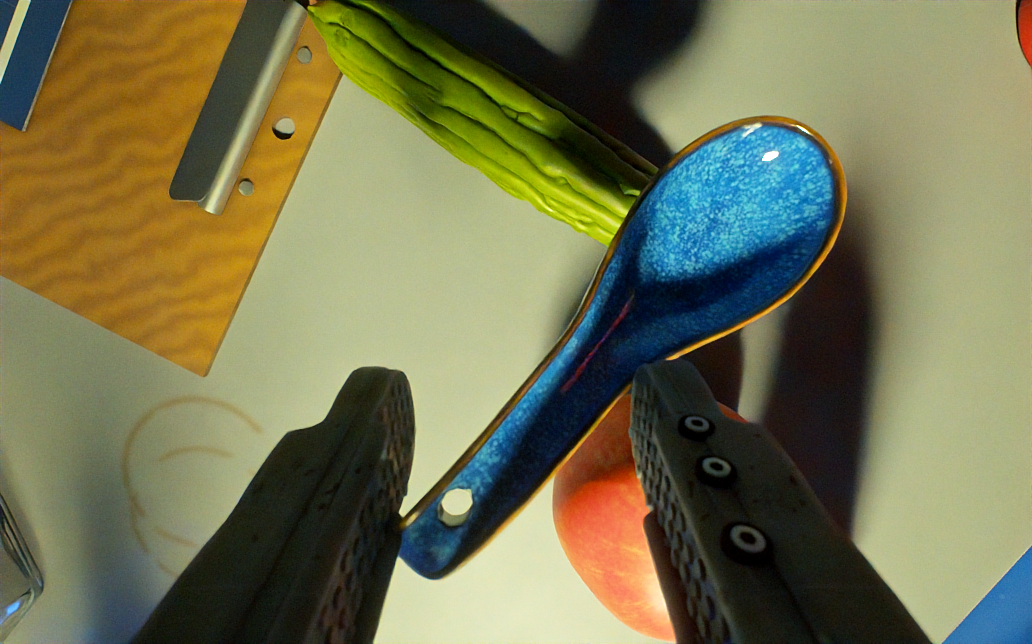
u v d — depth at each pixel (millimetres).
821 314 200
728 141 120
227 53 187
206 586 52
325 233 201
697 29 189
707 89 191
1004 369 201
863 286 198
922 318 199
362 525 75
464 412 209
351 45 163
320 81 191
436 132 168
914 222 195
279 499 64
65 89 194
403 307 204
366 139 197
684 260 132
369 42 162
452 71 160
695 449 70
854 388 203
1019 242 195
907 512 209
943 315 199
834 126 192
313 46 190
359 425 80
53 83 194
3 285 207
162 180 197
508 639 220
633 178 162
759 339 202
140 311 204
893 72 189
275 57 183
